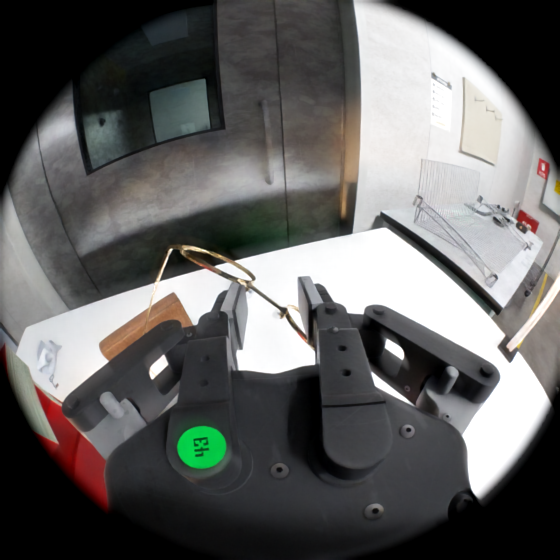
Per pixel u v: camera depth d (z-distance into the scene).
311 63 0.488
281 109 0.593
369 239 0.666
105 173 0.497
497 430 0.173
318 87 0.562
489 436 0.173
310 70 0.508
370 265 0.560
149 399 0.056
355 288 0.496
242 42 0.378
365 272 0.539
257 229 0.875
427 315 0.412
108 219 0.598
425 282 0.495
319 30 0.384
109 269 0.711
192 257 0.104
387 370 0.072
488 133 0.743
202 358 0.052
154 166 0.570
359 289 0.492
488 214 0.922
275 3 0.266
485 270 0.526
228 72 0.449
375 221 0.930
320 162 0.771
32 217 0.390
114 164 0.496
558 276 0.146
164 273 0.835
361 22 0.307
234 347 0.085
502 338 0.319
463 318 0.389
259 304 0.474
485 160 0.918
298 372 0.055
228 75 0.457
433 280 0.498
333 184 0.852
